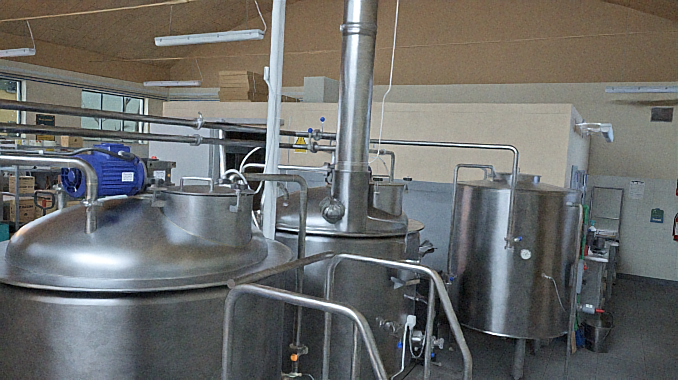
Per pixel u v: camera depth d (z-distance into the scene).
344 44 2.941
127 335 1.585
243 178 2.316
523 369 4.544
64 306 1.558
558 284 4.141
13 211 7.395
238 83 7.850
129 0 9.914
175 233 1.796
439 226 5.646
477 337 5.294
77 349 1.567
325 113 6.285
